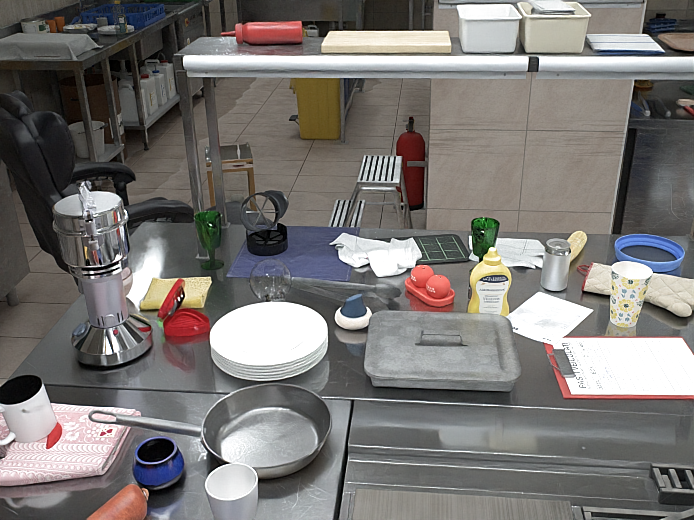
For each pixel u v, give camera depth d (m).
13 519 1.250
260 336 1.664
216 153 2.199
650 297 1.830
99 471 1.328
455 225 3.391
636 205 3.390
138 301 1.901
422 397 1.526
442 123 3.186
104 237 1.529
